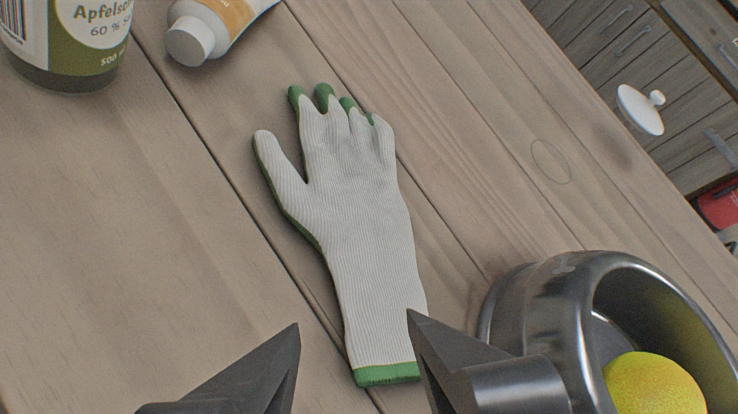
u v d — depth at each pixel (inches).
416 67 19.91
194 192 11.90
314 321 11.81
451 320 14.08
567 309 12.50
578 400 11.30
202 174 12.27
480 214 17.22
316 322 11.82
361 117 15.68
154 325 9.93
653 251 22.41
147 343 9.70
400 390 12.08
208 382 5.05
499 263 16.42
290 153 14.13
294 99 14.46
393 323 12.11
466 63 22.28
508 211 18.17
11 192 9.81
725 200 66.48
